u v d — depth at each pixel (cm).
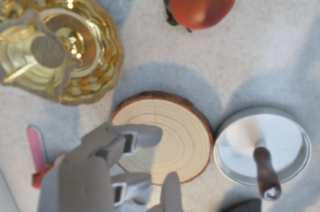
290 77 26.6
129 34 26.0
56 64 23.3
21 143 34.2
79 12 24.1
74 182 13.1
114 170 34.9
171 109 27.8
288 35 24.7
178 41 25.9
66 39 25.1
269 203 35.2
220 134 28.3
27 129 32.4
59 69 23.1
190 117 28.1
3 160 35.9
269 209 35.7
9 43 21.2
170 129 29.1
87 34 25.7
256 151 28.2
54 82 23.0
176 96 28.3
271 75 26.7
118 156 18.8
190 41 25.8
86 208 12.1
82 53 26.5
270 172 24.8
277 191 23.2
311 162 31.3
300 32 24.4
